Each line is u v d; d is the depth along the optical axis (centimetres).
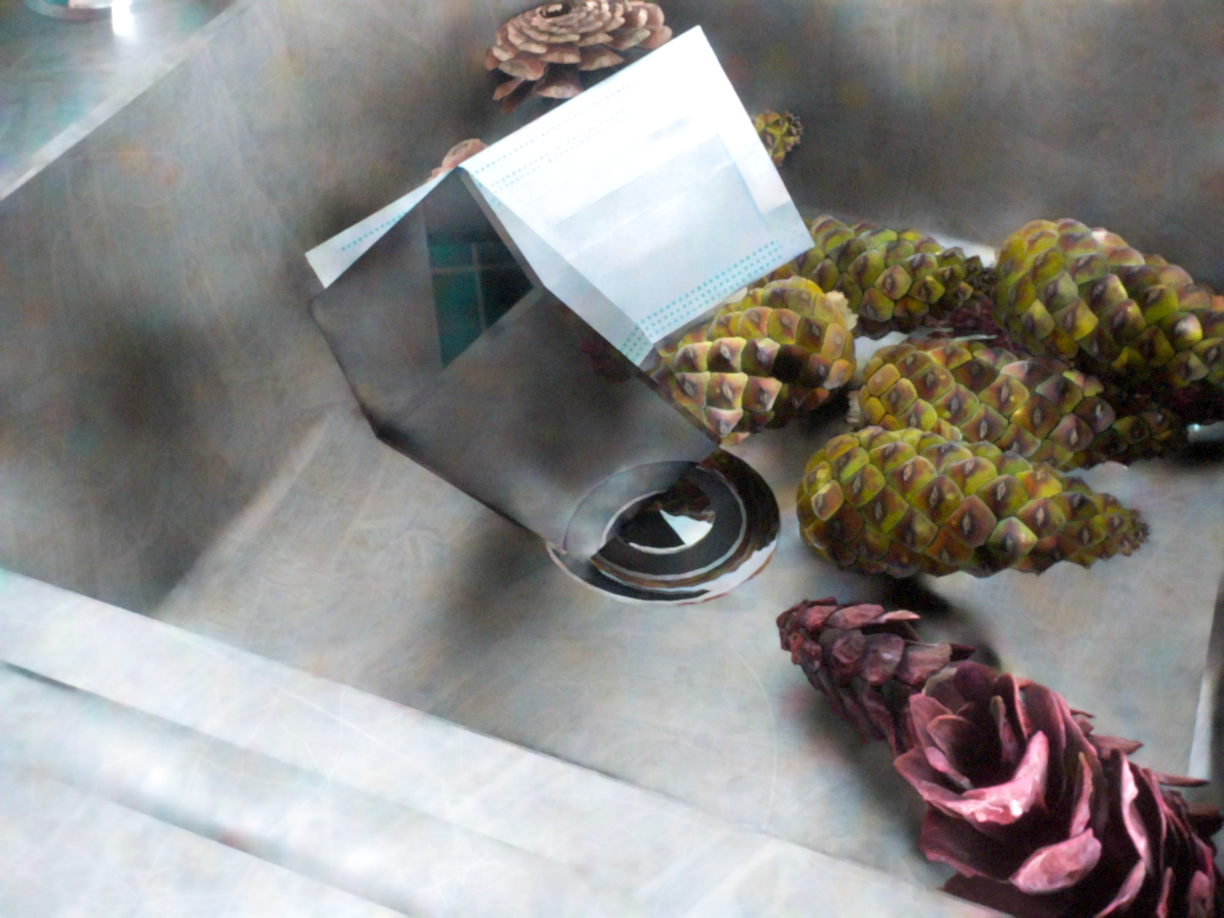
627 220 58.9
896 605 53.8
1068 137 65.2
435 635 52.6
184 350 51.1
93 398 47.3
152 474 50.9
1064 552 48.8
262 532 56.3
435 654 52.0
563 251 58.5
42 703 28.4
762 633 52.8
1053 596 54.1
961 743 26.7
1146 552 55.8
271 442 57.4
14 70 46.6
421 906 25.5
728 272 60.0
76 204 44.7
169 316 50.0
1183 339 51.7
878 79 66.9
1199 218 65.0
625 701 50.5
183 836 26.7
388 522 56.7
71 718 28.1
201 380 52.4
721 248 59.8
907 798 47.7
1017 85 64.7
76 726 28.0
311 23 54.0
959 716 26.8
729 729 49.7
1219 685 50.8
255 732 28.1
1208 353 51.1
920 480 50.4
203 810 26.7
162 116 47.5
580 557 54.7
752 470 58.7
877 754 49.0
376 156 60.2
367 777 27.4
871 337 59.9
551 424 49.0
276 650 52.1
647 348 54.9
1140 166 64.7
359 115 58.3
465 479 49.0
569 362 47.4
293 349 57.4
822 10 66.1
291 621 53.0
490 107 68.6
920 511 50.4
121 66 46.9
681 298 59.8
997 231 68.9
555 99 64.7
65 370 45.8
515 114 70.9
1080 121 64.6
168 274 49.4
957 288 56.3
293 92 53.9
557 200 58.2
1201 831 43.8
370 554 55.5
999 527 49.3
